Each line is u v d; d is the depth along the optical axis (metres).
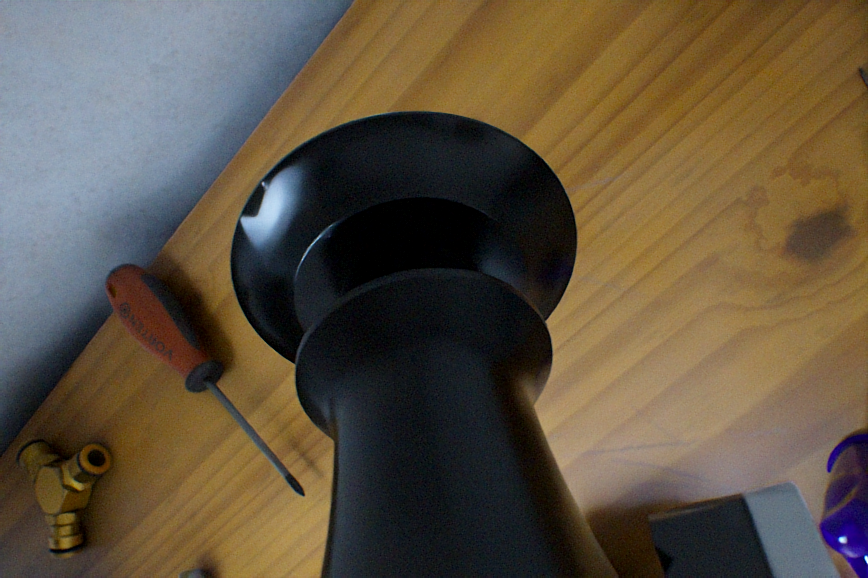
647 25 0.254
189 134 0.359
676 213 0.250
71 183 0.343
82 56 0.292
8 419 0.476
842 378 0.226
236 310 0.356
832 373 0.227
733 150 0.241
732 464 0.242
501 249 0.128
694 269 0.248
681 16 0.248
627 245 0.259
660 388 0.254
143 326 0.352
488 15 0.285
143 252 0.414
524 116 0.278
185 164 0.375
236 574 0.359
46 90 0.295
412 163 0.119
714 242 0.244
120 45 0.298
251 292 0.134
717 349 0.244
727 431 0.243
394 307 0.105
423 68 0.300
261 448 0.331
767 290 0.236
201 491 0.371
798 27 0.230
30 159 0.319
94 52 0.294
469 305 0.106
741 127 0.239
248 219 0.125
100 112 0.319
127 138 0.339
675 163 0.250
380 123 0.118
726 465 0.243
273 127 0.342
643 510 0.258
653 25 0.253
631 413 0.259
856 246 0.223
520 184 0.126
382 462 0.090
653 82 0.253
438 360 0.101
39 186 0.333
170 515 0.383
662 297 0.253
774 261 0.235
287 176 0.121
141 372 0.392
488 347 0.105
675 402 0.251
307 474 0.335
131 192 0.369
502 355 0.106
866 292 0.222
